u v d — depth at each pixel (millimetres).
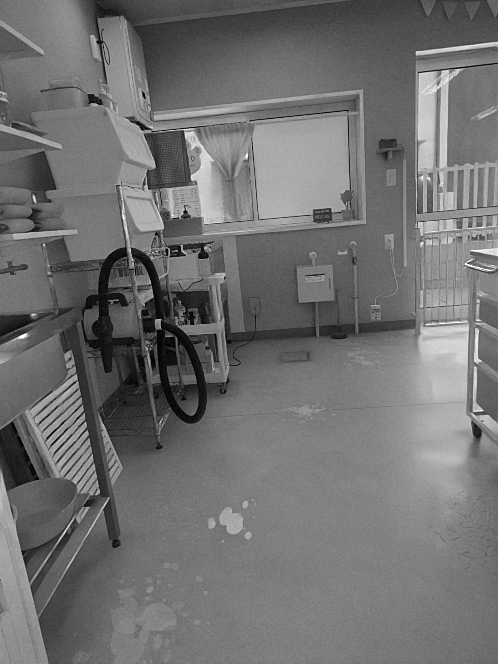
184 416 2188
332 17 3179
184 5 3067
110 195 1912
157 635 1152
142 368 2908
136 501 1716
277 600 1222
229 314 3749
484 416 2133
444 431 2027
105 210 1937
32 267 1893
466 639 1072
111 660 1098
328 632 1118
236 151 3456
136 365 2811
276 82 3296
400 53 3217
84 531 1277
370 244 3557
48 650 1141
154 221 2273
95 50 2722
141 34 3256
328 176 3636
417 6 3142
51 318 1161
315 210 3607
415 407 2288
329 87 3290
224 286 3523
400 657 1043
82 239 1988
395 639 1086
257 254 3614
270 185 3672
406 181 3429
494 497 1559
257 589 1263
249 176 3661
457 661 1023
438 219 3675
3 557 752
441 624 1114
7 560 761
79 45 2553
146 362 1999
